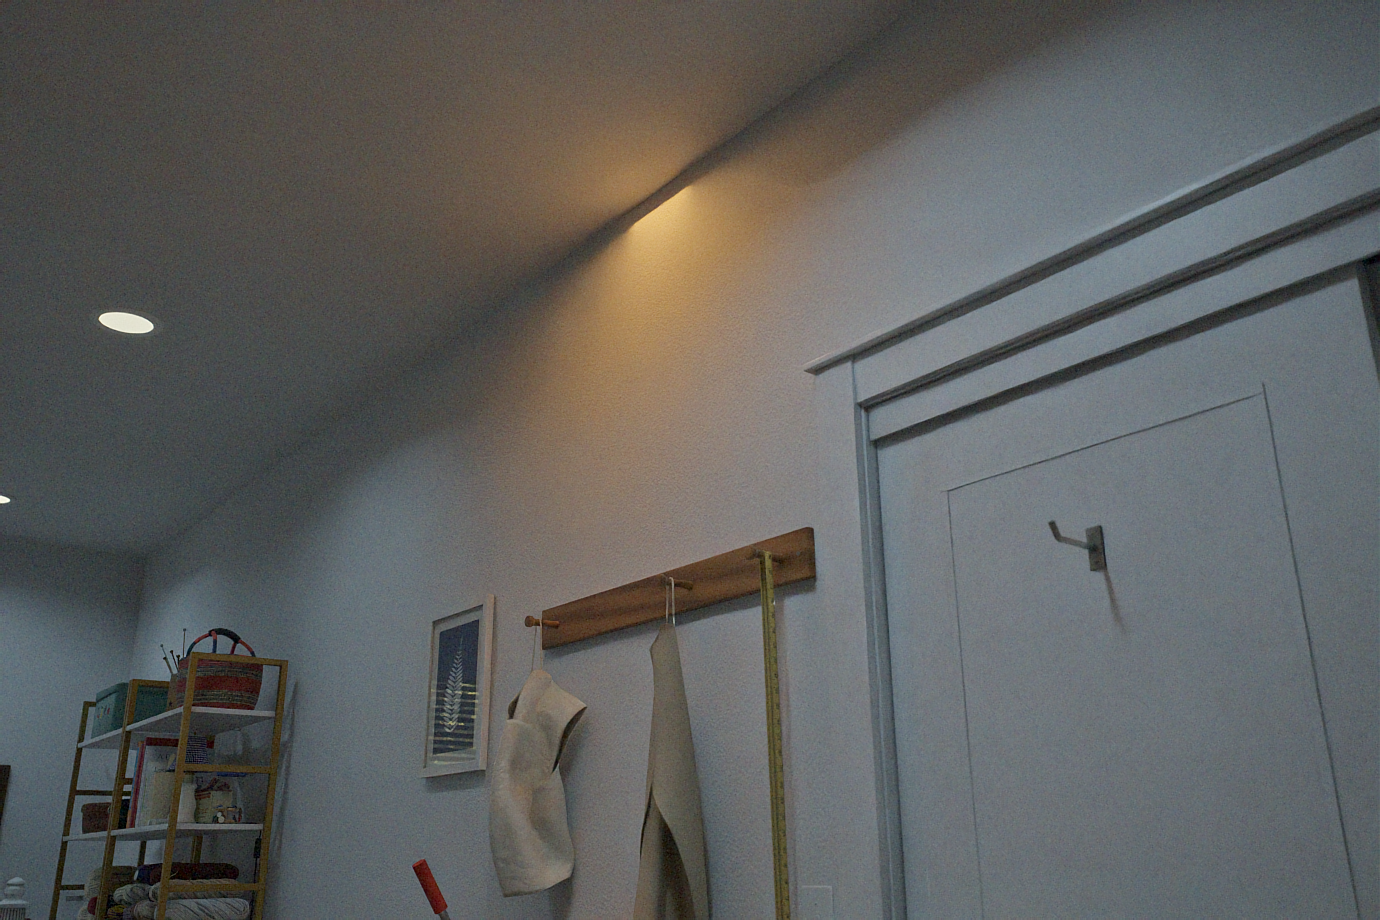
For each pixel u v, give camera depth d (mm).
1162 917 1481
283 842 3724
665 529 2430
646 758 2334
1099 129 1758
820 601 2031
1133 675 1573
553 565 2754
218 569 4827
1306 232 1486
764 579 2078
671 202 2651
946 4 2069
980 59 1978
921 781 1817
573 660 2610
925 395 1941
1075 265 1729
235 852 4042
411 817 3074
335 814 3454
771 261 2321
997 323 1824
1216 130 1604
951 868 1743
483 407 3201
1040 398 1777
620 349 2703
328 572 3866
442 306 3248
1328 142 1466
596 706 2505
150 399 3868
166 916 3507
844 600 1960
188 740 3687
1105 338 1688
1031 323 1772
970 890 1710
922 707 1843
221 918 3598
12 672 5325
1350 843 1329
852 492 1993
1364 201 1430
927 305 1965
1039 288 1773
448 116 2432
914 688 1863
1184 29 1675
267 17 2150
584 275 2901
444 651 3076
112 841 4009
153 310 3259
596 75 2311
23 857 5174
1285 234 1500
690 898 2104
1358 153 1434
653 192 2710
